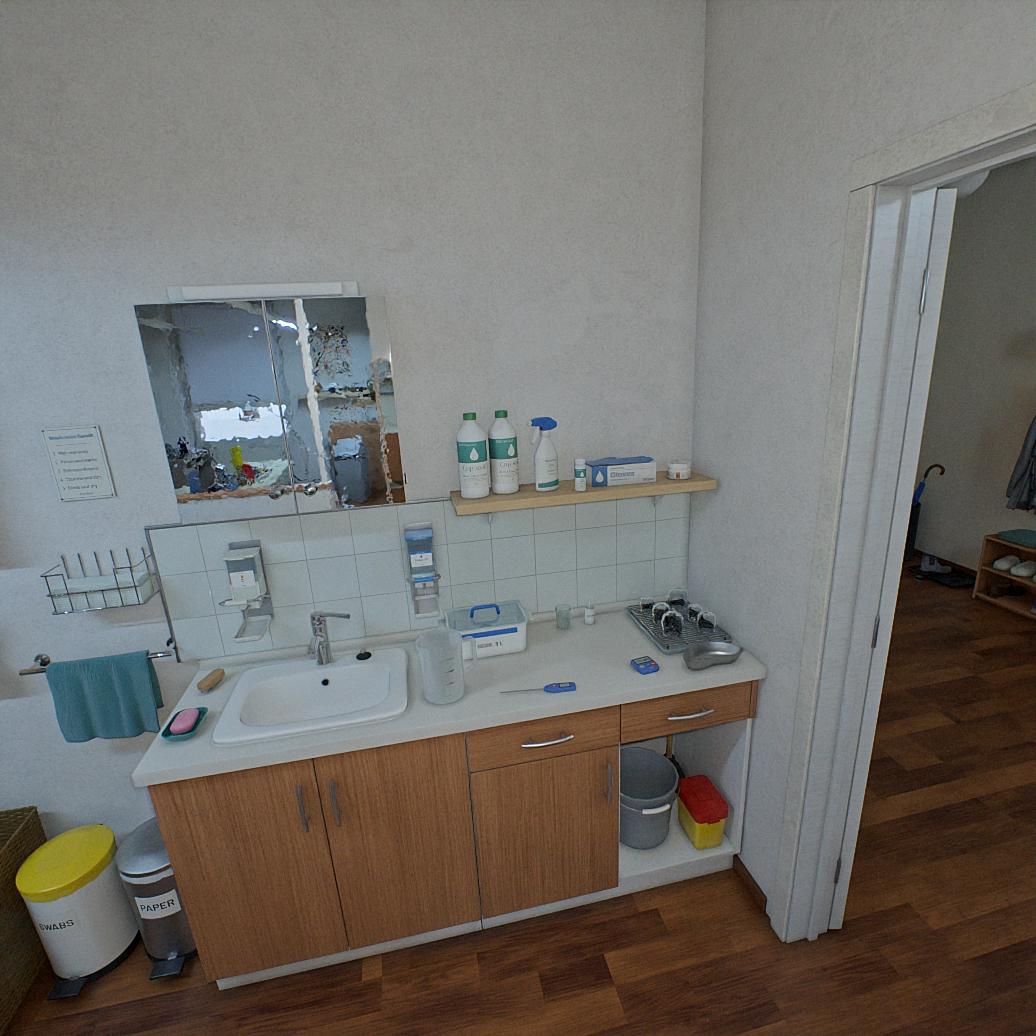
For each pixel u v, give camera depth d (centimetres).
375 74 145.3
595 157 162.0
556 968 163.1
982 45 87.0
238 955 153.4
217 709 155.1
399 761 147.4
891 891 180.1
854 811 155.9
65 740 174.9
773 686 160.9
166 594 168.8
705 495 187.6
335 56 142.4
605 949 167.7
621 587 201.4
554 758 157.7
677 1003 152.3
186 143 140.8
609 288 173.0
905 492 129.6
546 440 169.1
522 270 166.2
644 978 159.1
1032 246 350.4
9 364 145.3
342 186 150.7
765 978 157.1
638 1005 152.4
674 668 164.2
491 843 161.2
